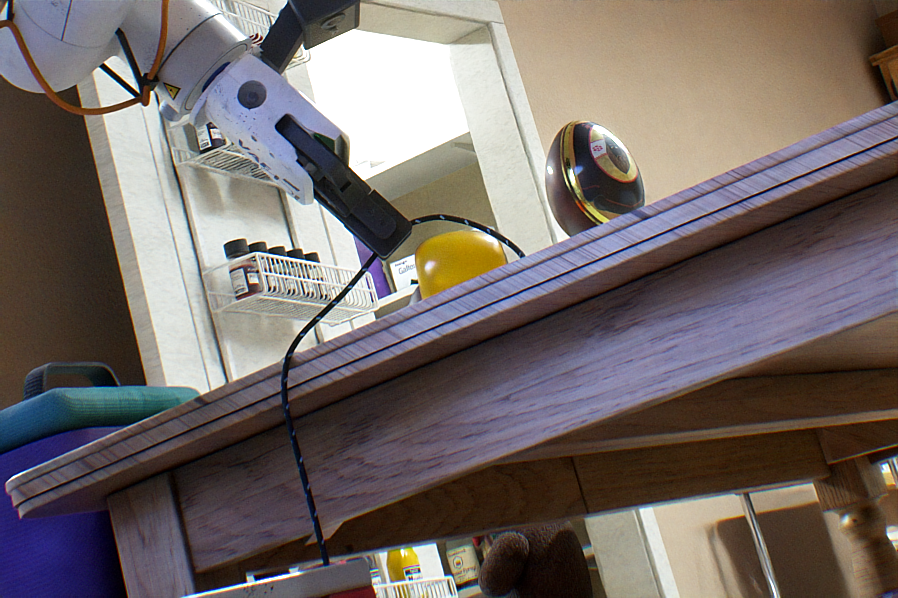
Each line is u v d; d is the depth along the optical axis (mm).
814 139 1317
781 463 2545
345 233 4370
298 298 3803
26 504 1643
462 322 1446
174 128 3780
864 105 7222
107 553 1803
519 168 5263
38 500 1634
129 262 3551
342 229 4364
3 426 1851
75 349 3738
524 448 1484
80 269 3827
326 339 4070
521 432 1486
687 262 1431
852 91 7186
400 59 5971
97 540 1803
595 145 1685
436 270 1551
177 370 3531
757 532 5233
